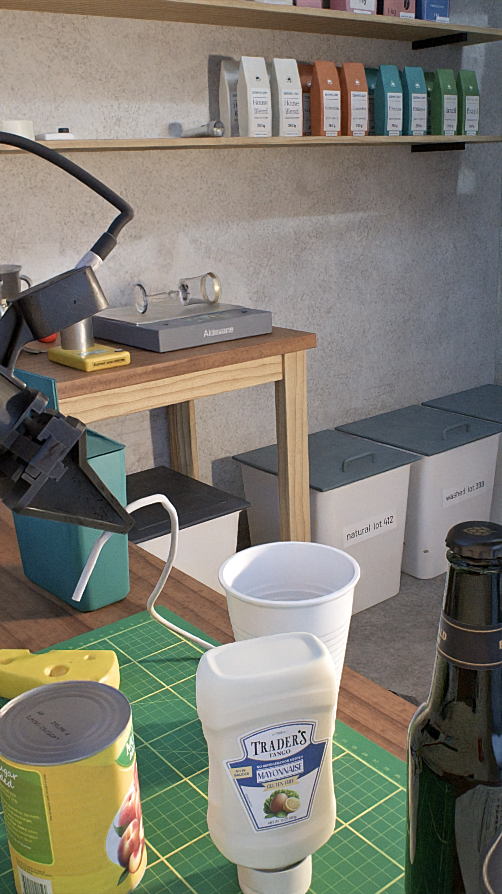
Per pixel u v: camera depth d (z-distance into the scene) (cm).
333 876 48.3
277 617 54.4
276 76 241.1
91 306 47.9
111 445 77.5
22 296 46.7
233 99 242.5
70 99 223.3
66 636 76.1
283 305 282.5
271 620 54.6
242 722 42.3
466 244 333.1
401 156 301.6
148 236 246.2
